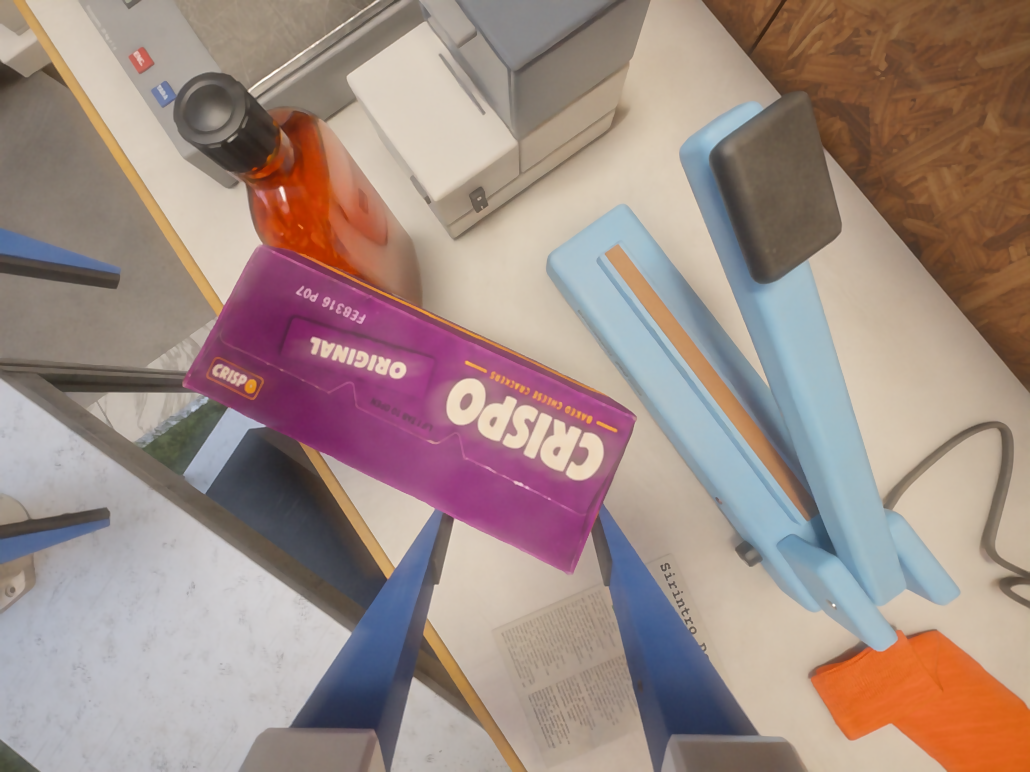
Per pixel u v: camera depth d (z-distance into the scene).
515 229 0.352
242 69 0.308
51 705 0.492
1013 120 0.244
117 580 0.499
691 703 0.082
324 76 0.328
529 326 0.345
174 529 0.501
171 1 0.325
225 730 0.482
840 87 0.313
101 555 0.502
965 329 0.331
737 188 0.130
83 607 0.499
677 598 0.324
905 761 0.310
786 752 0.072
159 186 0.368
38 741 0.489
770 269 0.141
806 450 0.201
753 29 0.342
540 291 0.347
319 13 0.309
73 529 0.102
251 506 0.931
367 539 0.338
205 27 0.312
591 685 0.322
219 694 0.485
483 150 0.279
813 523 0.282
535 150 0.303
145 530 0.503
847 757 0.311
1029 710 0.308
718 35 0.357
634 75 0.358
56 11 0.385
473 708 0.325
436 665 0.520
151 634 0.493
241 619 0.490
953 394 0.328
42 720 0.491
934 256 0.329
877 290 0.336
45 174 1.300
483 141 0.280
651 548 0.328
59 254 0.106
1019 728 0.306
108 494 0.508
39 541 0.098
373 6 0.309
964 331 0.331
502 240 0.351
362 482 0.341
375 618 0.102
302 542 0.921
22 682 0.495
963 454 0.324
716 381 0.279
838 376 0.178
